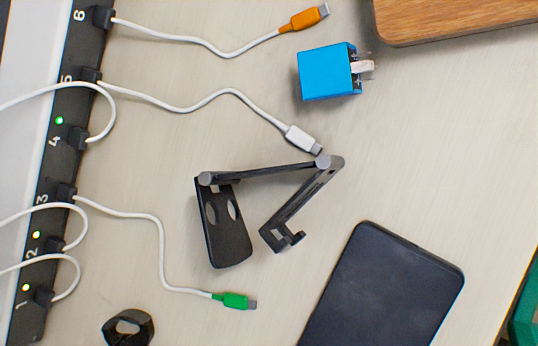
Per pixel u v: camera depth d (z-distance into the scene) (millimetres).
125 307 415
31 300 419
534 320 1105
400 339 315
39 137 367
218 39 356
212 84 362
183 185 380
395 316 315
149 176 392
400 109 310
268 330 363
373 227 316
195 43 364
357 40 316
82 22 361
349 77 290
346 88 291
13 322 408
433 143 304
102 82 377
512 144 286
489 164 292
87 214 422
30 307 421
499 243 294
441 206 306
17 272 394
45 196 390
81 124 398
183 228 384
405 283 311
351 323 327
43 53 356
